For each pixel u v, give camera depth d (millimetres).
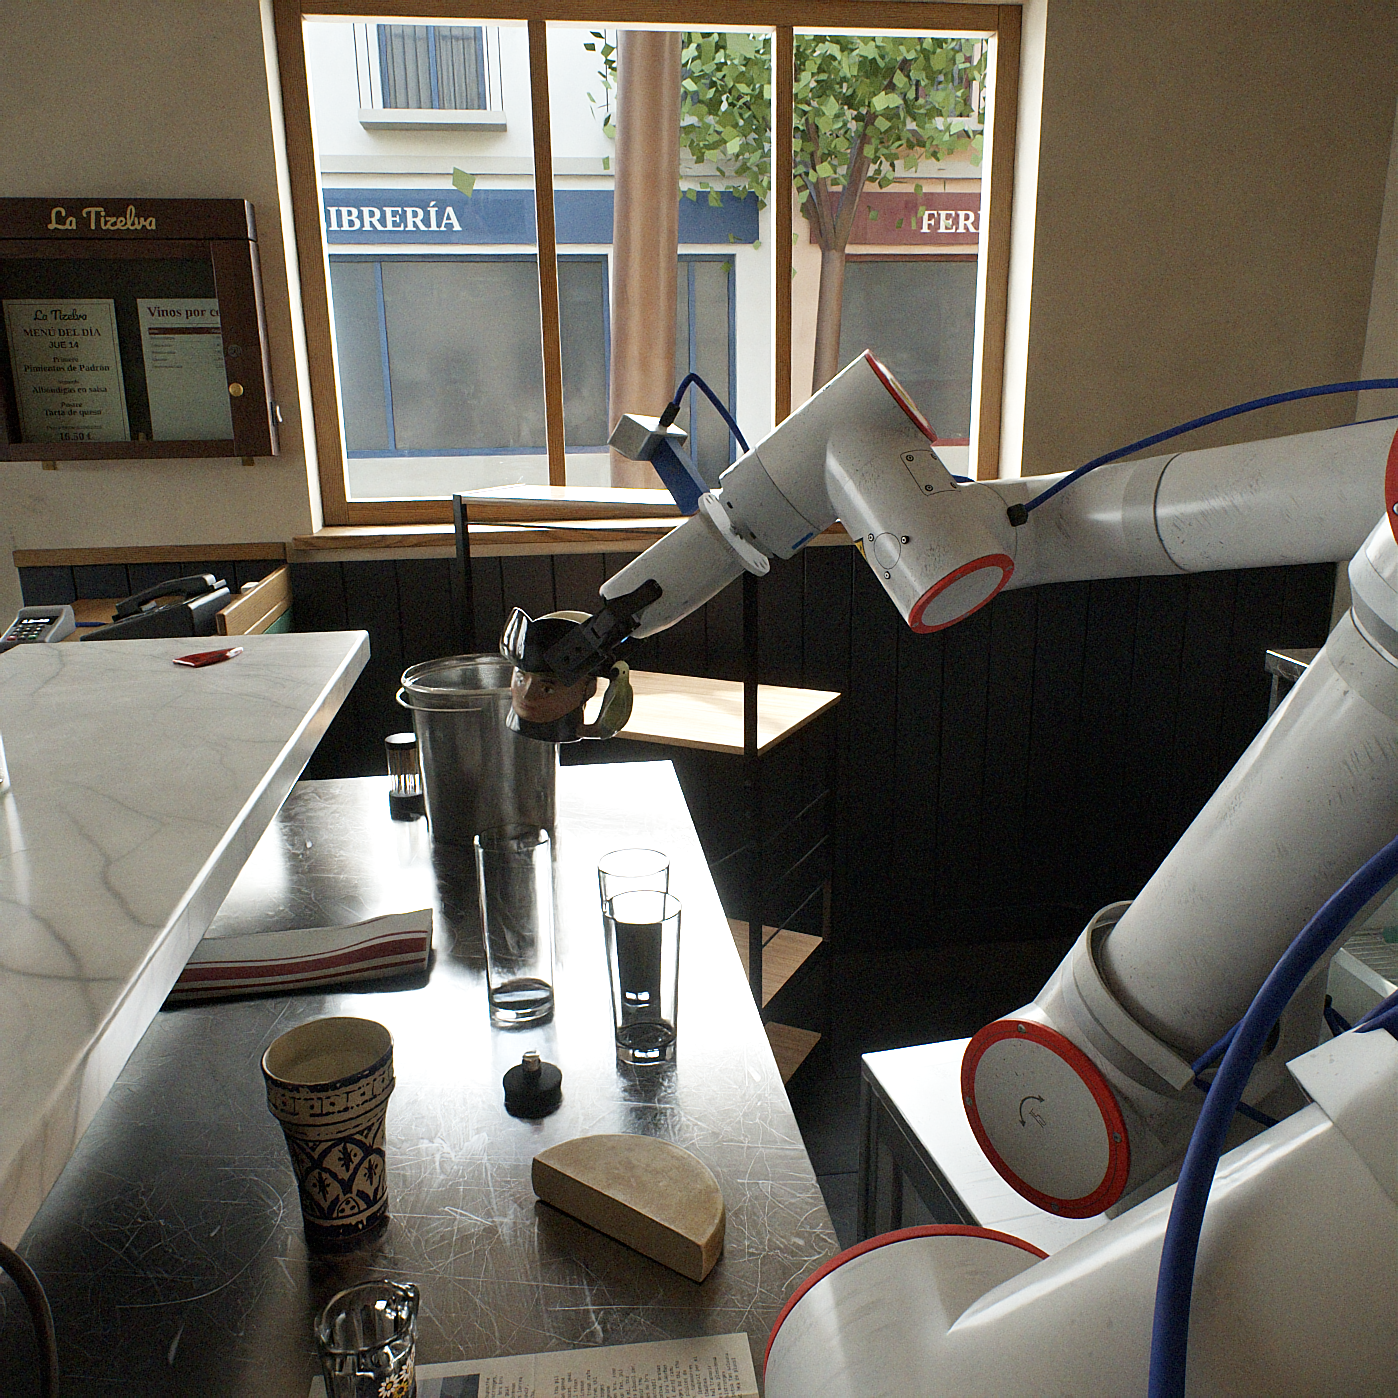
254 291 2365
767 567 888
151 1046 968
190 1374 647
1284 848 553
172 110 2334
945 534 762
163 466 2505
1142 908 635
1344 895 250
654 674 2531
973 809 2962
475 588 2650
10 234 2279
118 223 2299
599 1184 749
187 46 2309
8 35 2264
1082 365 2714
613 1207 739
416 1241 745
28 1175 524
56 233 2289
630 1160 773
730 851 2903
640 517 2806
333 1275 718
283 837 1407
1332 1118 221
